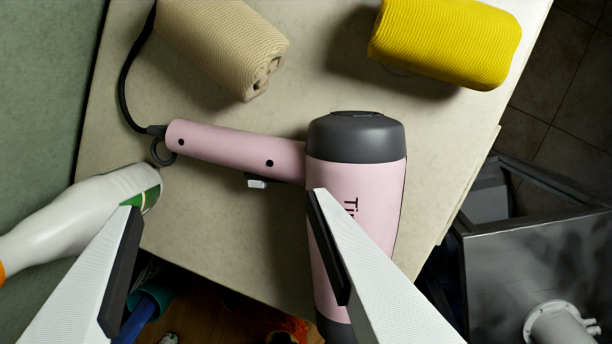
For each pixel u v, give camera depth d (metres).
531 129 1.181
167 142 0.287
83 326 0.050
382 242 0.245
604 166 1.167
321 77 0.288
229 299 0.602
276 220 0.326
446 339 0.051
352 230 0.074
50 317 0.051
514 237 0.589
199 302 0.660
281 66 0.276
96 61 0.314
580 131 1.153
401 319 0.054
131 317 0.560
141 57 0.306
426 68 0.230
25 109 0.277
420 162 0.293
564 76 1.118
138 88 0.314
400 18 0.214
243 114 0.305
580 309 0.603
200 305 0.662
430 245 0.310
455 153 0.287
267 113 0.302
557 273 0.593
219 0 0.234
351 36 0.276
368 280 0.062
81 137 0.337
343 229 0.074
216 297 0.651
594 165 1.173
